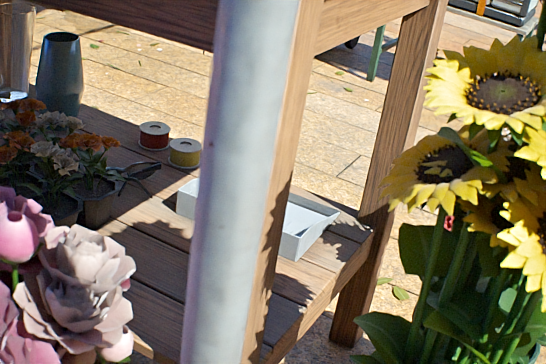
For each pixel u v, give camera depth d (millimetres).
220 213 383
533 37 637
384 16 933
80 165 1218
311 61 706
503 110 592
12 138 1109
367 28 886
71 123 1157
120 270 643
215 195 379
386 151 1266
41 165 1063
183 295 1053
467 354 785
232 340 430
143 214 1236
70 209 1098
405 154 706
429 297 755
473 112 579
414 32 1161
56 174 1057
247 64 343
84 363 601
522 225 602
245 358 843
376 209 1318
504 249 697
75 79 1430
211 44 708
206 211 388
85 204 1132
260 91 351
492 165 610
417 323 751
